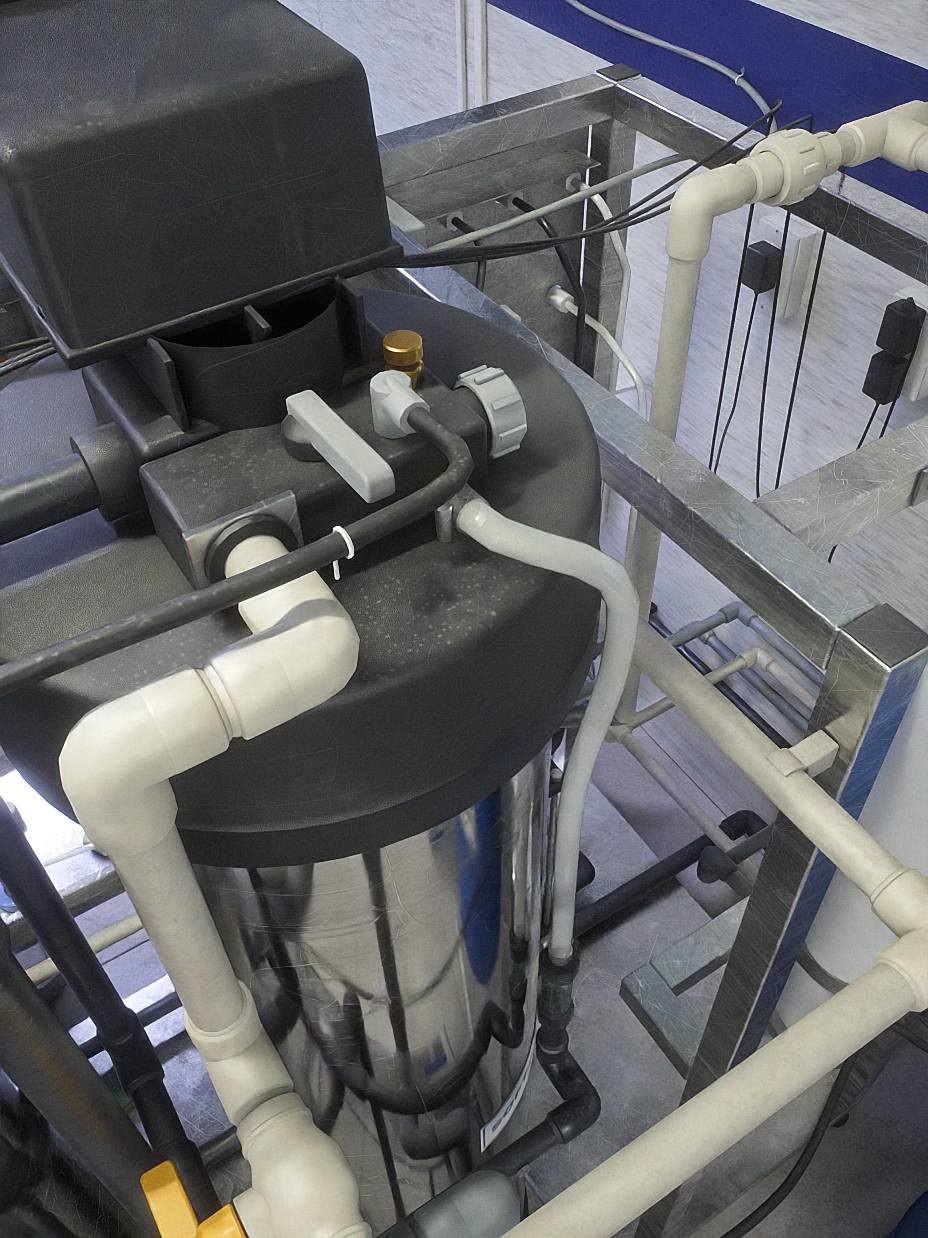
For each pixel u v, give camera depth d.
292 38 0.464
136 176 0.425
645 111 1.143
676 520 0.706
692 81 1.474
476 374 0.508
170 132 0.424
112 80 0.437
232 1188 1.611
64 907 0.740
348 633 0.398
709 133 1.077
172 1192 0.499
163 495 0.450
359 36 2.209
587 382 0.786
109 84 0.435
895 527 1.491
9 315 1.004
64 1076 0.436
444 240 1.218
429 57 2.016
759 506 0.688
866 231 0.963
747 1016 0.921
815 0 1.257
